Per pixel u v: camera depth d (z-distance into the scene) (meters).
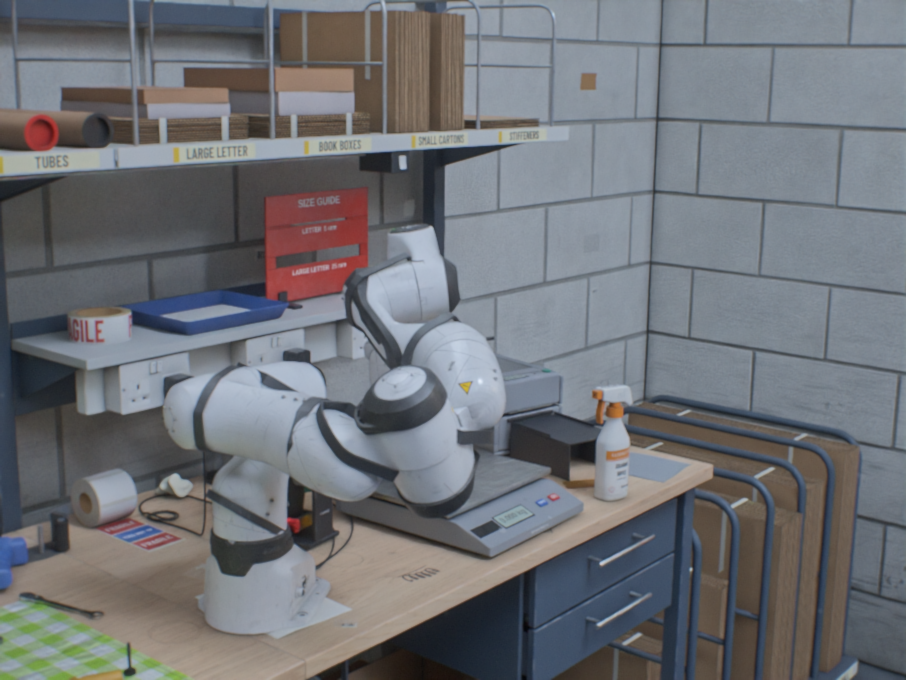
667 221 3.902
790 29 3.546
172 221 2.496
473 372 1.666
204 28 2.491
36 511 2.352
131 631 1.846
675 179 3.861
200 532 2.242
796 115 3.577
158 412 2.540
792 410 3.730
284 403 1.707
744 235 3.741
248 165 2.627
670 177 3.871
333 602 1.957
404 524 2.232
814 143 3.555
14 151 1.783
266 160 2.167
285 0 2.638
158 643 1.809
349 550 2.169
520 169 3.364
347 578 2.050
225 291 2.500
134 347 2.128
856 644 3.714
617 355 3.895
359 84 2.395
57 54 2.242
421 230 1.994
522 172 3.373
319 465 1.615
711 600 3.138
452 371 1.674
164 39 2.416
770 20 3.580
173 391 1.758
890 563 3.606
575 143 3.548
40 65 2.219
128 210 2.410
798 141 3.585
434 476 1.609
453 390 1.655
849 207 3.523
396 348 1.782
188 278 2.549
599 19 3.551
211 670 1.731
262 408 1.715
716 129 3.744
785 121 3.601
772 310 3.720
